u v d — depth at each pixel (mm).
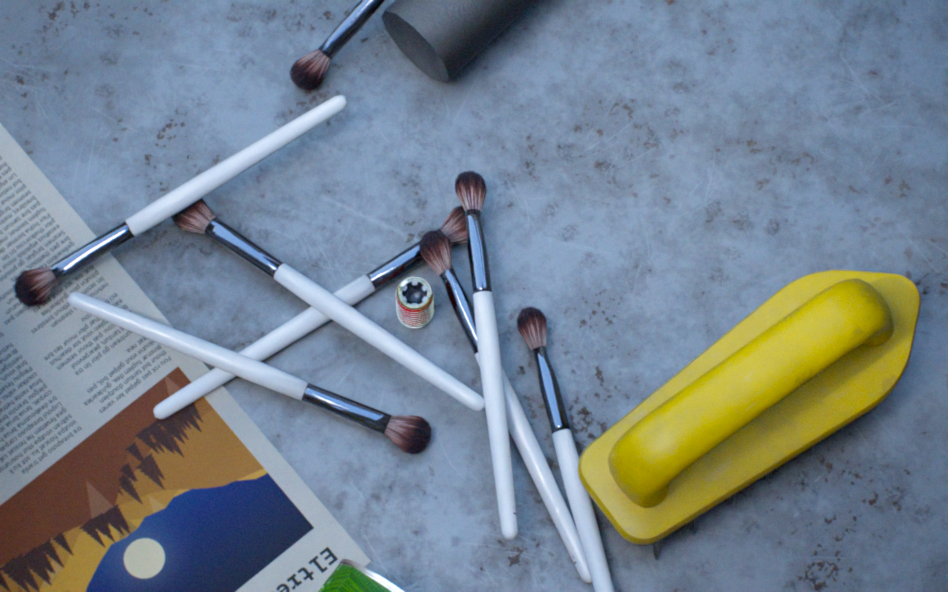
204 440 1163
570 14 1223
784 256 1190
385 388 1171
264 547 1150
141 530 1151
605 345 1177
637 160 1203
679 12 1224
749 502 1157
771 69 1216
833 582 1147
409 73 1214
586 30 1221
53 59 1215
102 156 1202
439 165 1201
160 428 1165
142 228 1174
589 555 1137
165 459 1161
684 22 1223
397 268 1177
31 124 1206
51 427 1164
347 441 1164
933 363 1176
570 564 1149
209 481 1158
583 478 1125
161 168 1200
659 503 1120
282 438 1164
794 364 1089
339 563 1104
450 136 1206
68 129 1205
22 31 1219
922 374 1175
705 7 1225
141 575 1146
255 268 1187
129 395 1169
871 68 1217
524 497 1157
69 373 1172
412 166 1201
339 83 1213
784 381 1088
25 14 1221
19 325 1178
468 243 1169
